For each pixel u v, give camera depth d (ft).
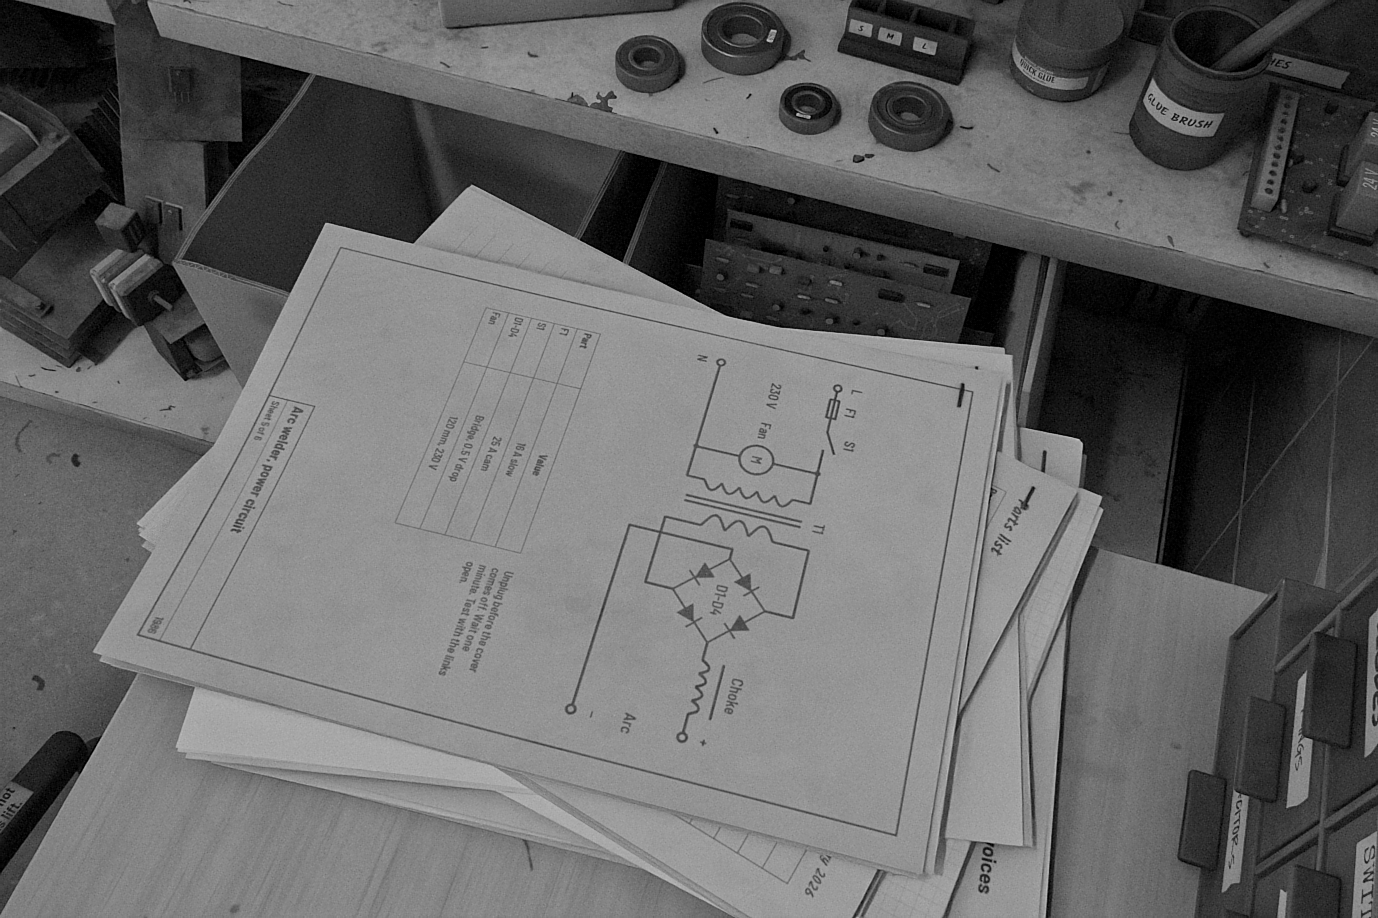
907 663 1.576
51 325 4.083
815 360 1.804
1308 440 3.619
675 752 1.511
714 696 1.548
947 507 1.689
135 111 3.767
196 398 4.237
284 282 3.728
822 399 1.771
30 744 4.269
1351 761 1.214
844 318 3.635
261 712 1.550
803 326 3.694
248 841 1.529
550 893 1.508
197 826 1.537
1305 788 1.300
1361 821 1.156
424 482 1.687
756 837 1.473
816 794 1.490
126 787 1.558
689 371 1.789
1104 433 4.261
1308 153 2.612
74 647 4.447
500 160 4.146
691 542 1.651
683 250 4.059
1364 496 3.101
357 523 1.652
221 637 1.557
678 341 1.814
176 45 3.708
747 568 1.635
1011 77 2.746
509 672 1.555
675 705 1.540
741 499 1.686
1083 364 4.402
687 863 1.456
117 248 3.990
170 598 1.578
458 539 1.644
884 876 1.480
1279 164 2.539
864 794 1.491
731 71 2.721
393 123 4.059
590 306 1.839
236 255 3.460
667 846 1.465
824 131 2.651
